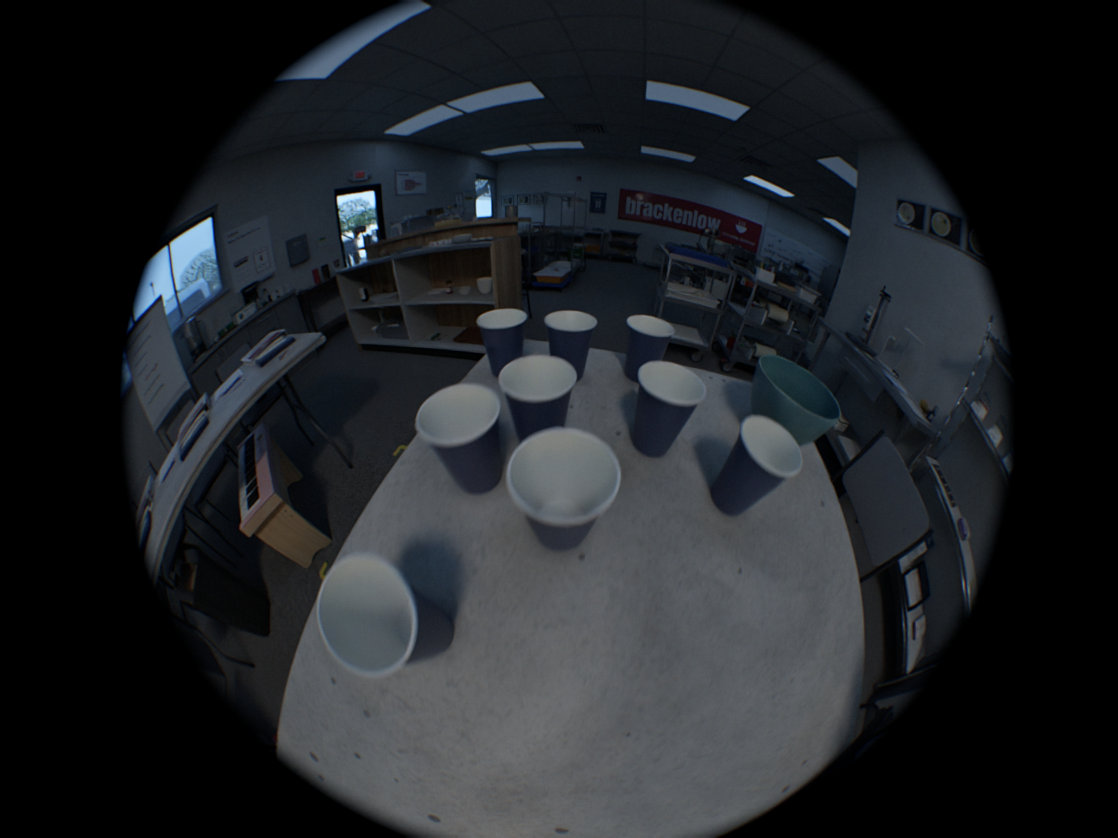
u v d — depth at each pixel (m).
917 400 0.589
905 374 0.704
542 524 0.190
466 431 0.312
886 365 0.858
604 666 0.165
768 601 0.192
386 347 2.040
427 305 1.944
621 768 0.073
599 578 0.234
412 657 0.099
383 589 0.156
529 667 0.162
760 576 0.218
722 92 0.755
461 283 1.859
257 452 0.582
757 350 1.789
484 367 0.511
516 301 1.797
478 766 0.067
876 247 0.718
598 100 1.576
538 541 0.263
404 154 2.249
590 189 5.070
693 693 0.131
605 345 2.193
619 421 0.410
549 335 0.426
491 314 0.452
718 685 0.132
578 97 1.528
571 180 4.969
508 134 2.816
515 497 0.179
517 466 0.216
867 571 0.613
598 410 0.427
